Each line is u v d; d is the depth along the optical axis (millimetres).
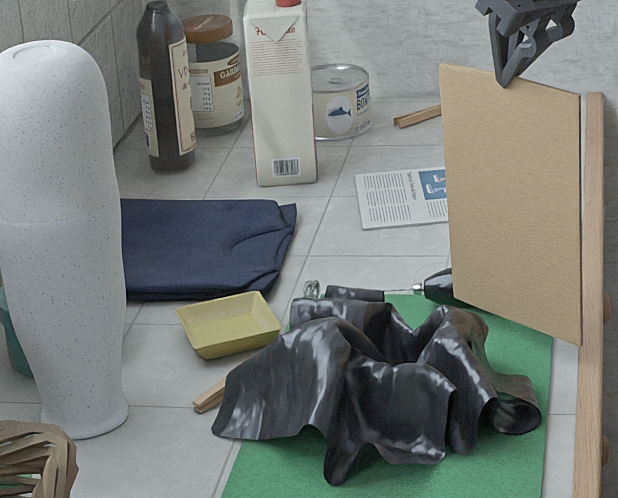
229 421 1321
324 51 2045
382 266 1590
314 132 1805
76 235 1246
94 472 1285
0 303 1439
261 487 1237
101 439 1332
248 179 1830
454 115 1365
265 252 1626
